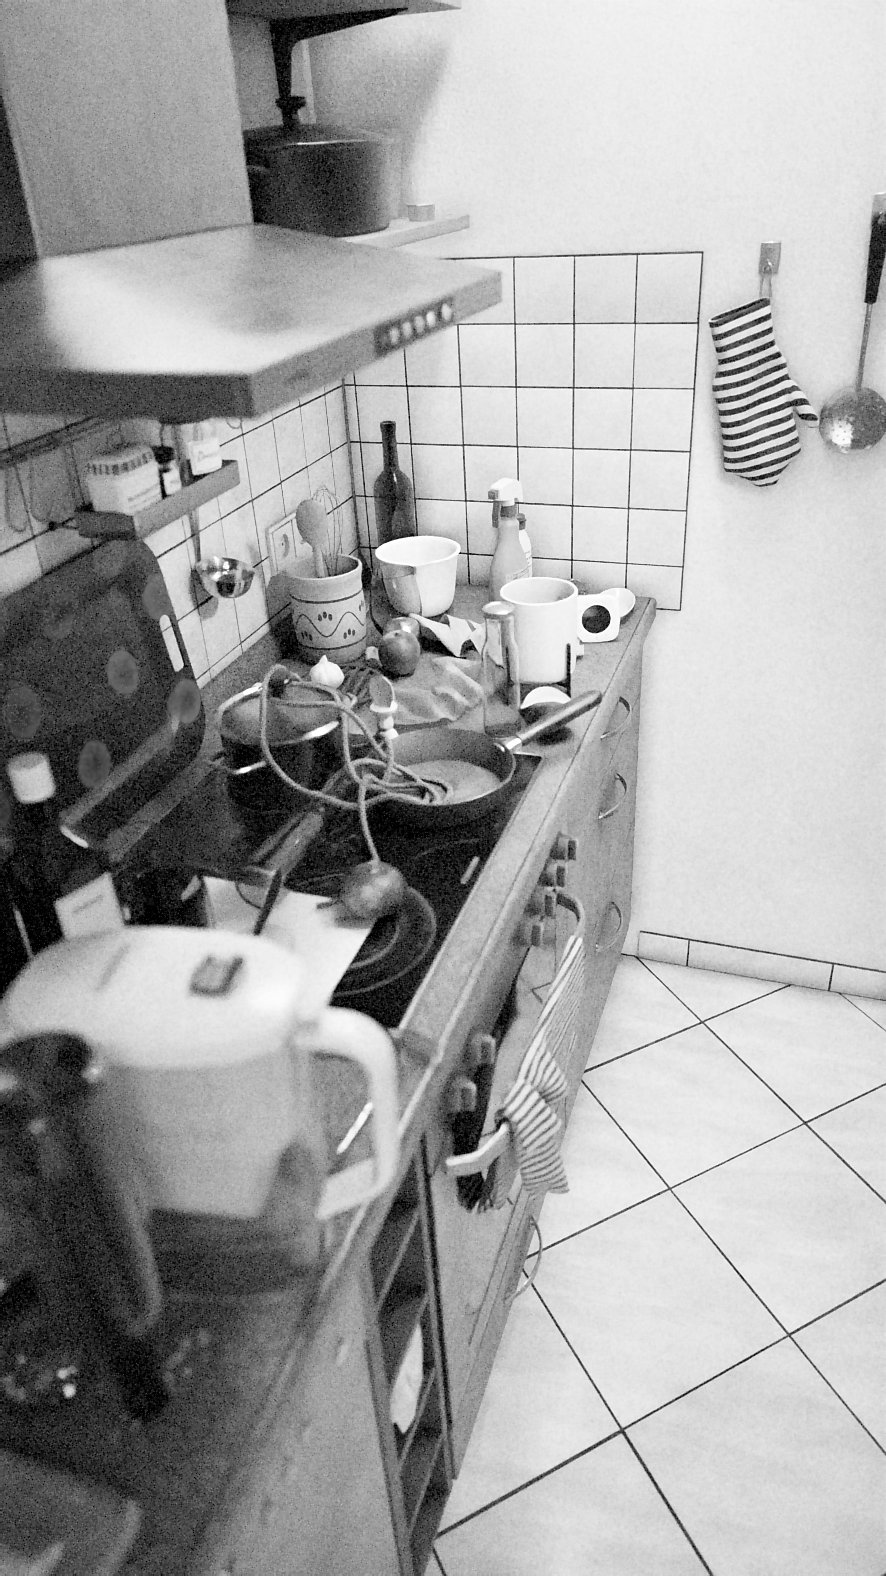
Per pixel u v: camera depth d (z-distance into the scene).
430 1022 1.048
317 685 1.435
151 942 0.732
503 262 1.772
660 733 2.121
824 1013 2.237
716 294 1.697
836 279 1.633
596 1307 1.701
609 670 1.719
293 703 1.382
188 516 1.546
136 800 1.417
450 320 1.062
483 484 1.976
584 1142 1.982
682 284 1.701
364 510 2.082
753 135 1.576
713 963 2.354
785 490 1.812
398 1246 1.042
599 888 1.890
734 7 1.508
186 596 1.567
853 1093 2.048
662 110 1.597
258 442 1.708
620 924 1.983
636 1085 2.094
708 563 1.918
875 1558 1.384
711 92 1.566
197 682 1.626
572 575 2.010
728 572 1.915
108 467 1.210
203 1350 0.771
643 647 2.041
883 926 2.176
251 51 1.559
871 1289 1.704
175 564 1.530
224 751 1.391
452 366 1.885
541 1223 1.838
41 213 0.848
